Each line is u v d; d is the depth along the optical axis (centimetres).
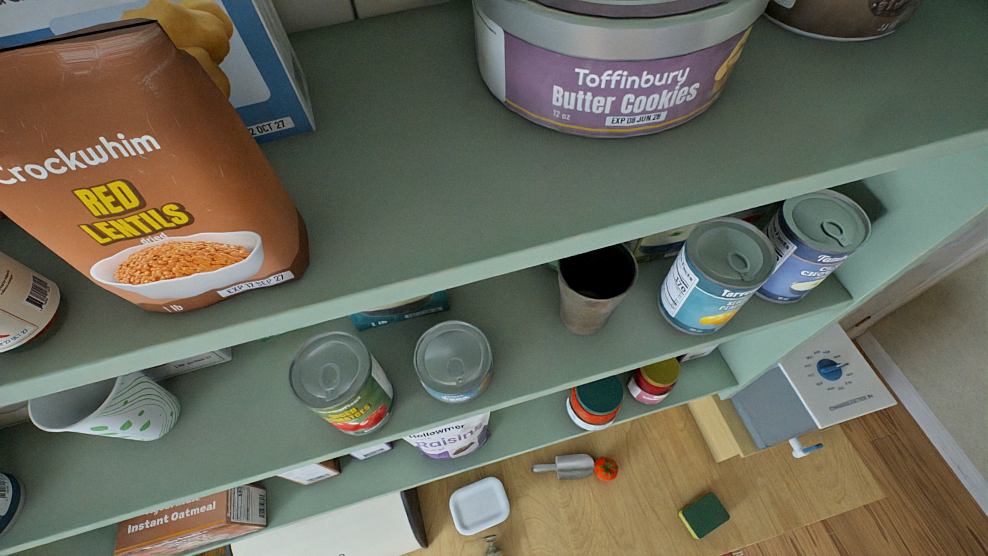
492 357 53.3
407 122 31.6
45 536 45.7
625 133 29.2
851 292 55.2
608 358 52.6
